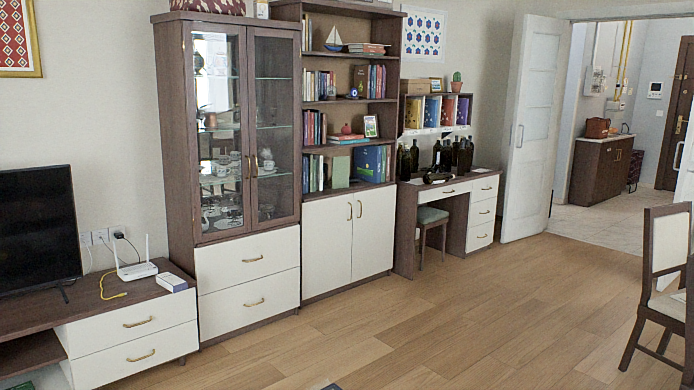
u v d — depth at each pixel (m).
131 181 2.670
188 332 2.534
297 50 2.763
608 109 6.374
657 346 2.923
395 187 3.654
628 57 6.660
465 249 4.211
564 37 4.510
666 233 2.511
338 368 2.629
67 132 2.412
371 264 3.642
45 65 2.294
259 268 2.886
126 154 2.624
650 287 2.495
